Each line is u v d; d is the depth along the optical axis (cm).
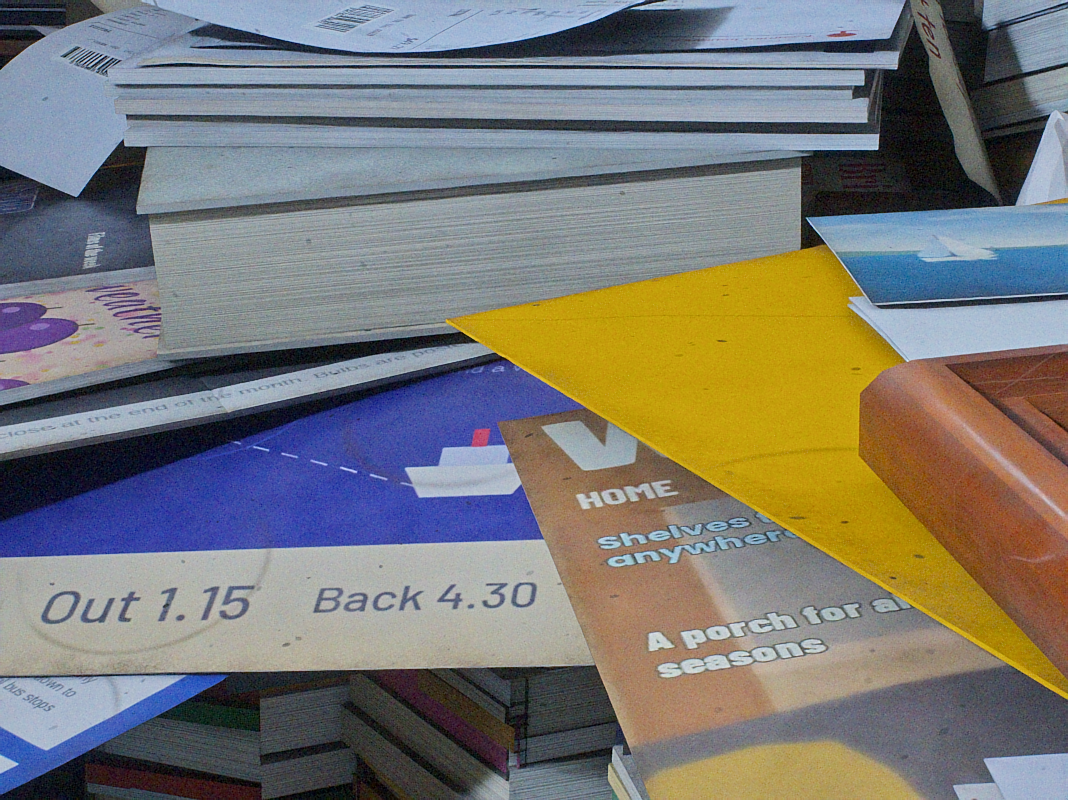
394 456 52.7
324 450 53.5
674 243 57.7
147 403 55.0
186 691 45.9
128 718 44.9
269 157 58.8
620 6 58.4
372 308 57.0
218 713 58.2
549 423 40.3
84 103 82.5
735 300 43.0
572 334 41.3
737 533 34.0
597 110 57.2
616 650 30.2
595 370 39.0
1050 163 56.5
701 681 29.0
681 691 28.8
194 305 56.1
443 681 51.8
